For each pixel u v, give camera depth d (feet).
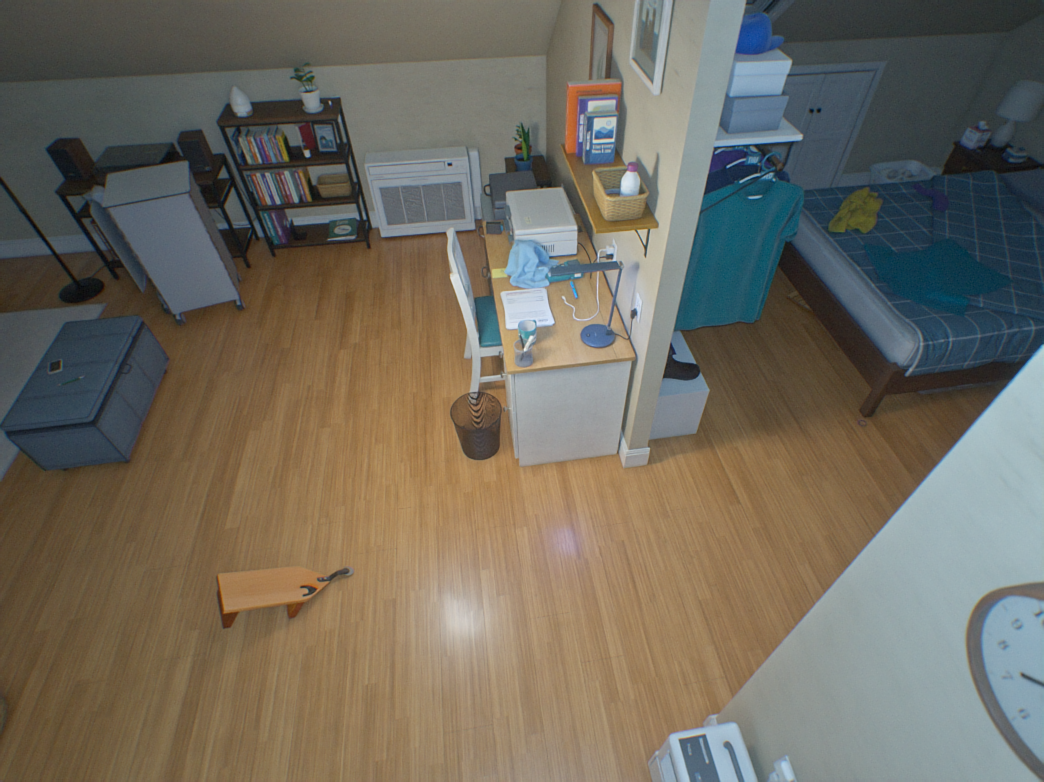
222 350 11.945
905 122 15.601
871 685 3.786
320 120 12.138
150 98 12.255
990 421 2.659
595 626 8.074
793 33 13.090
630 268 8.238
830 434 10.467
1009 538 2.633
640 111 7.009
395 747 7.055
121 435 9.684
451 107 13.392
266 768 6.901
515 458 9.761
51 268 13.920
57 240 14.107
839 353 11.953
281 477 9.778
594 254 10.104
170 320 12.601
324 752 7.016
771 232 7.500
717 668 7.698
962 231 11.540
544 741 7.106
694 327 8.523
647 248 7.363
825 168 16.208
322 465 9.952
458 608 8.243
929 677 3.246
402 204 14.216
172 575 8.568
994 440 2.650
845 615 3.985
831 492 9.613
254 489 9.611
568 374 8.417
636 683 7.566
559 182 13.142
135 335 10.443
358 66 12.458
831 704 4.298
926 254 11.038
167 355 11.393
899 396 11.122
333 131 12.723
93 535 9.016
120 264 13.345
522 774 6.869
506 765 6.931
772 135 6.106
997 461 2.648
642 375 8.297
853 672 3.970
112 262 13.371
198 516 9.255
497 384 11.303
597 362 8.274
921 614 3.251
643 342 8.029
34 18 9.580
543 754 7.011
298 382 11.320
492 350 10.048
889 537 3.441
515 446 9.509
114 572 8.597
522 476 9.810
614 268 7.615
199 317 12.675
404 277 13.722
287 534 9.040
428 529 9.110
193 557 8.767
